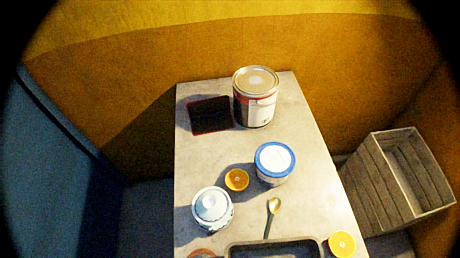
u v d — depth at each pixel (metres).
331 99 1.100
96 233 1.158
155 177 1.585
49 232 0.802
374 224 1.159
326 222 0.565
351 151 1.649
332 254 0.521
